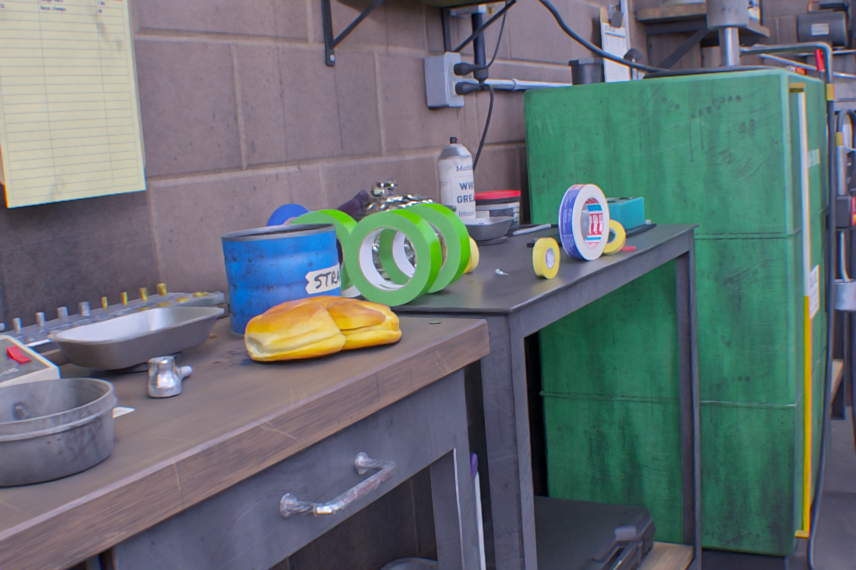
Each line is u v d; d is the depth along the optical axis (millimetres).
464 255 1229
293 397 770
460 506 1059
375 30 1779
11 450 577
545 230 1957
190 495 644
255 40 1481
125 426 716
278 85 1531
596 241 1474
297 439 750
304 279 1021
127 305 1150
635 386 2163
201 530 684
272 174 1522
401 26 1861
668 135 2022
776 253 1958
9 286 1086
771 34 5243
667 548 1979
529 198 2216
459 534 1062
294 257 1014
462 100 1967
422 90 1937
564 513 1974
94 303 1204
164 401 786
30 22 1031
